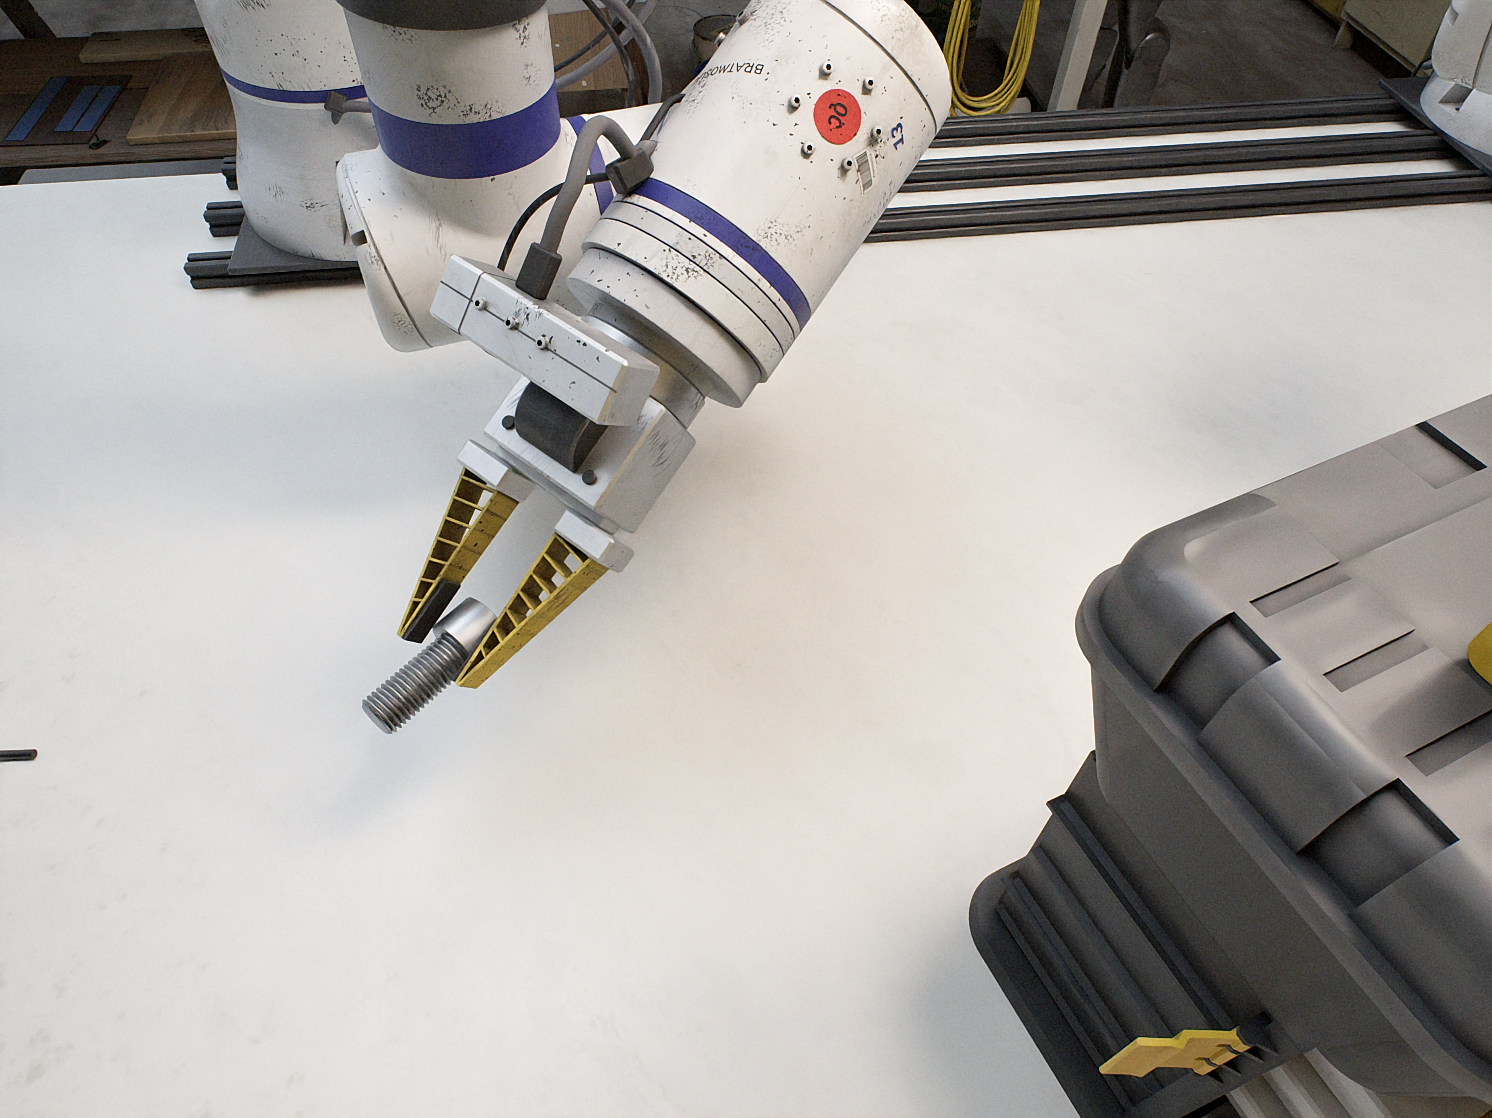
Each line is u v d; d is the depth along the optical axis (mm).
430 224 460
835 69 385
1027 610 566
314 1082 404
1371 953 231
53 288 750
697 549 592
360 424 658
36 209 821
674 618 559
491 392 681
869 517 611
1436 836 221
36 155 1969
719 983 431
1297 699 241
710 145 386
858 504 618
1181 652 262
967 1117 399
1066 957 396
